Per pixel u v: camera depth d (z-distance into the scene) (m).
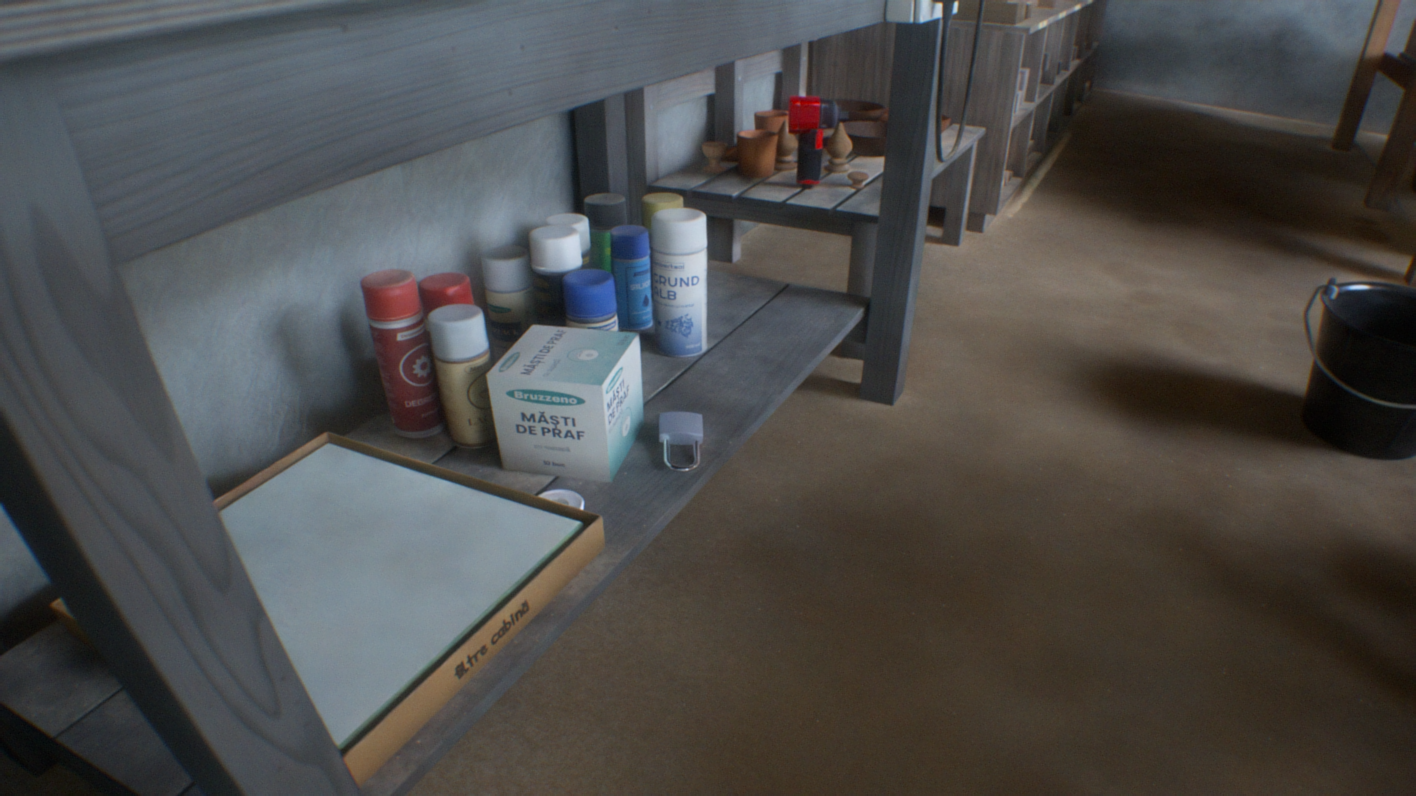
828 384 1.632
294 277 1.111
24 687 0.742
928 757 0.912
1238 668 1.006
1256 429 1.490
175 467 0.347
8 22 0.226
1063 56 2.972
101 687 0.747
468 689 0.766
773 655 1.051
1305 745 0.898
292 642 0.755
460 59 0.430
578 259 1.168
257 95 0.336
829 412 1.546
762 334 1.391
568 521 0.916
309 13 0.344
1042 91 2.604
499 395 1.003
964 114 1.182
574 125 1.547
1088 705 0.968
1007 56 2.058
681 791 0.878
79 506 0.311
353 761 0.652
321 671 0.726
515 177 1.450
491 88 0.457
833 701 0.986
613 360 1.018
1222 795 0.849
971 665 1.030
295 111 0.355
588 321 1.125
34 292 0.276
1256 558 1.185
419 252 1.305
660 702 0.986
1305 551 1.195
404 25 0.391
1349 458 1.405
